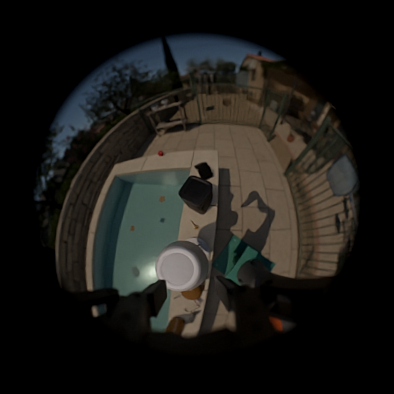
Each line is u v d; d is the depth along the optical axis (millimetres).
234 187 1194
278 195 1026
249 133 1693
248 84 2689
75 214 660
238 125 1900
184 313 309
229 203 1117
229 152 1480
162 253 211
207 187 436
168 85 3731
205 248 490
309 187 929
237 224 997
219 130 1851
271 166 1236
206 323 473
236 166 1331
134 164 976
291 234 774
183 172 863
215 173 708
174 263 196
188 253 215
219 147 1568
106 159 1225
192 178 472
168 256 207
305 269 477
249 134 1674
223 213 1080
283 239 784
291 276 527
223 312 538
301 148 1327
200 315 294
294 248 683
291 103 1761
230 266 802
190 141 1786
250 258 506
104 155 1152
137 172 928
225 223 1027
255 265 424
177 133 2067
